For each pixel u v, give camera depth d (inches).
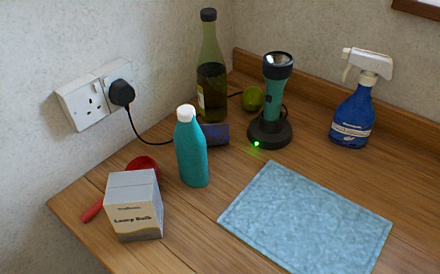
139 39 26.23
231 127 31.30
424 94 26.56
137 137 30.67
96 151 27.86
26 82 20.67
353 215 23.79
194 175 24.99
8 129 21.04
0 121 20.40
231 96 34.91
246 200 24.97
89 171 27.81
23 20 18.89
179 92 33.06
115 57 25.19
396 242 22.30
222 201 25.16
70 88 22.42
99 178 27.22
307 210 24.21
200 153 23.36
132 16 24.78
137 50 26.56
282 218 23.76
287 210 24.25
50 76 21.78
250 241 22.53
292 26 31.16
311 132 30.47
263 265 21.48
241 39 36.24
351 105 26.29
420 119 27.25
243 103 31.85
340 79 30.95
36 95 21.58
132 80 25.73
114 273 21.40
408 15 24.12
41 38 20.21
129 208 20.15
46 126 23.16
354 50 23.91
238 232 23.05
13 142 21.70
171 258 22.00
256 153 28.72
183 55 31.12
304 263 21.31
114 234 23.42
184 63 31.73
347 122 27.07
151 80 29.24
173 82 31.67
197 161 23.85
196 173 24.81
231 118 32.26
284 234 22.85
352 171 26.97
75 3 20.93
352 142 28.18
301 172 27.02
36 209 25.56
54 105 22.94
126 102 24.96
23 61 19.95
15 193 23.46
